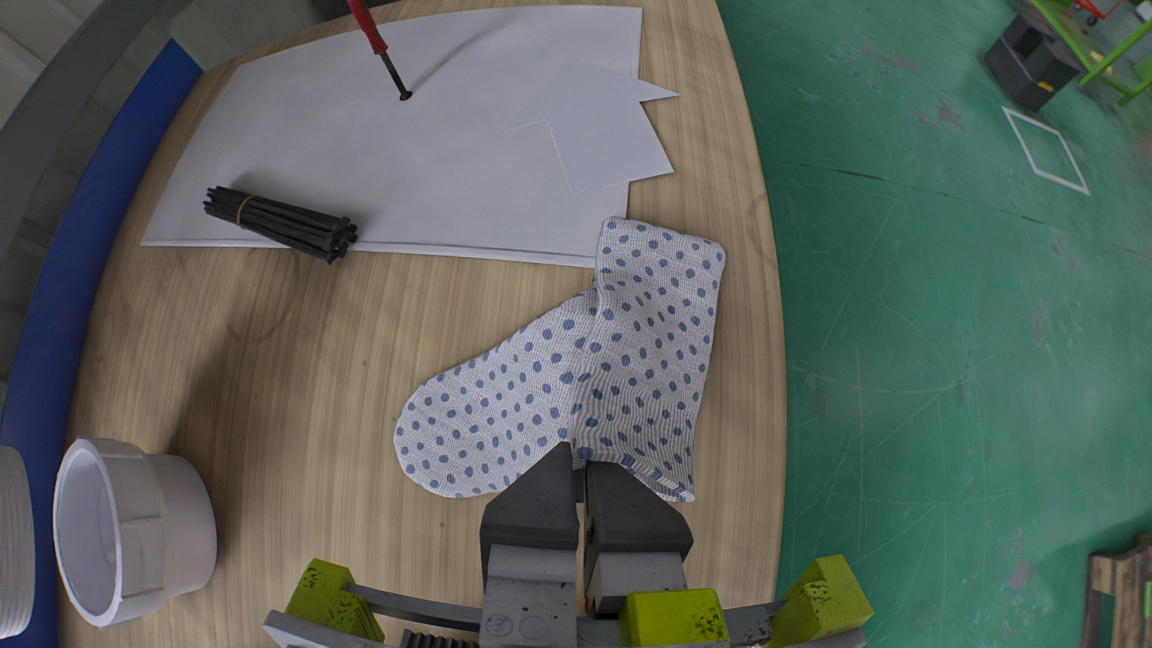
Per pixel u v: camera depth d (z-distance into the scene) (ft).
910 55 4.454
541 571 0.293
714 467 0.653
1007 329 3.113
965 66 4.404
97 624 0.343
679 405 0.617
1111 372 2.688
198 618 0.594
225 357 0.789
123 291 0.913
